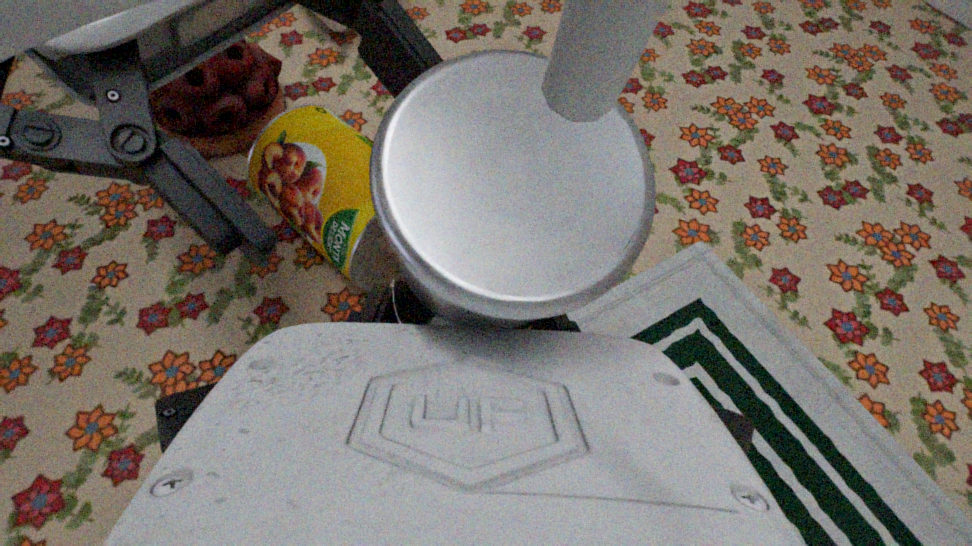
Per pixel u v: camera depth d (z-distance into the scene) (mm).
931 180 418
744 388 324
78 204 379
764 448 306
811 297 360
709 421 96
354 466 75
